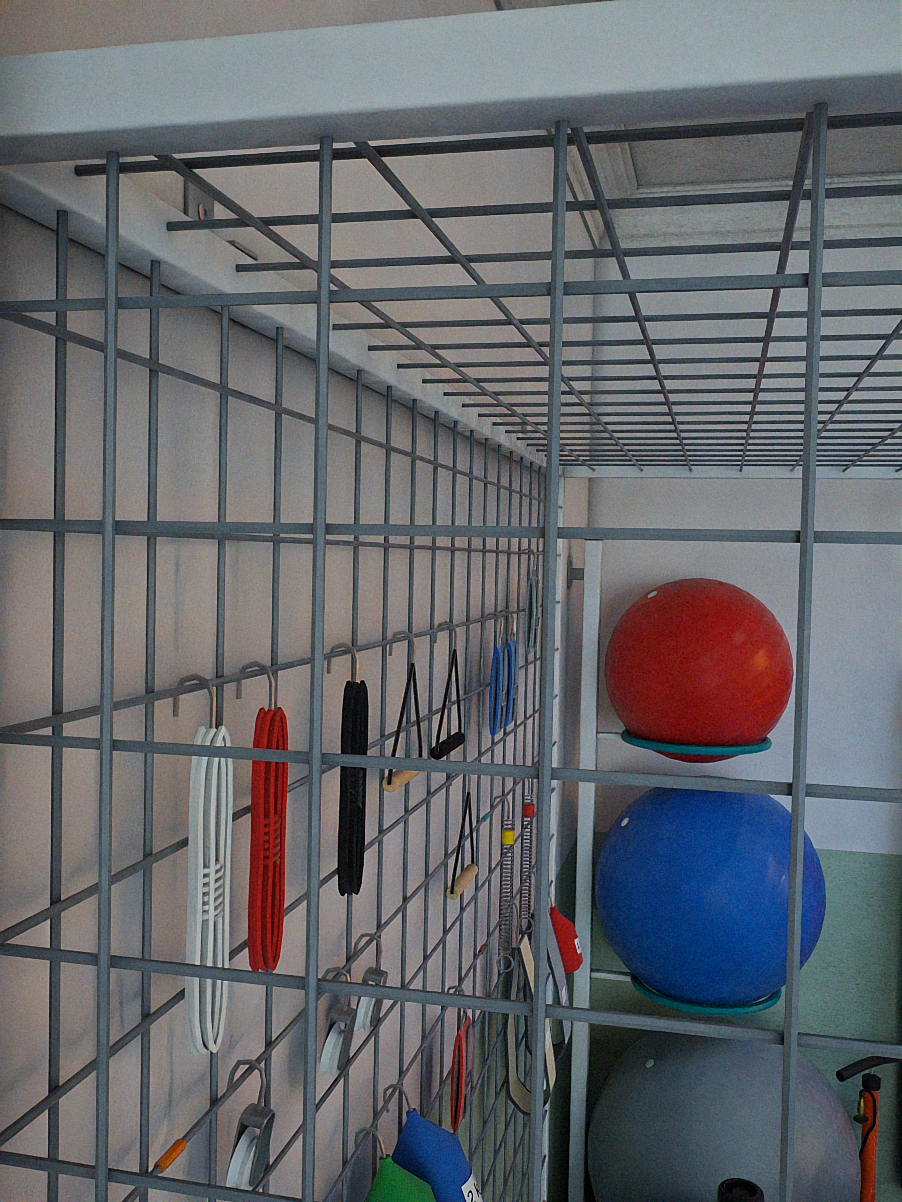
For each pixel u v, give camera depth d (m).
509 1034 1.923
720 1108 2.560
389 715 1.320
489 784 1.916
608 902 2.680
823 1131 2.577
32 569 0.628
